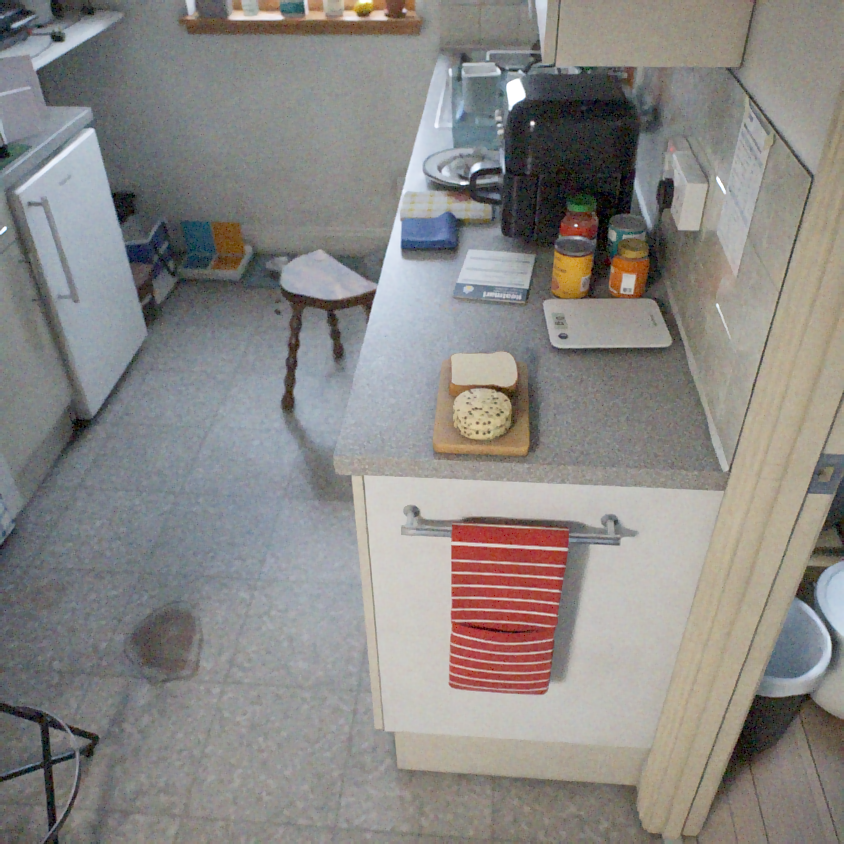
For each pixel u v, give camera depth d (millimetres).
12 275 2322
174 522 2442
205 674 2021
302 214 3717
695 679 1378
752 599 1224
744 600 1228
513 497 1290
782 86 1067
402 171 3556
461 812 1741
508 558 1270
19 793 1788
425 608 1473
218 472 2618
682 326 1541
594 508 1290
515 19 3145
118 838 1708
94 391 2782
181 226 3797
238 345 3213
